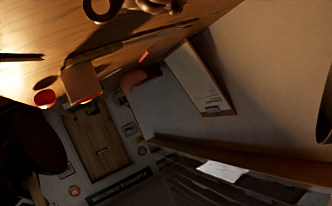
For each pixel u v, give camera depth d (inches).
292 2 14.29
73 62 14.40
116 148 166.77
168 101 46.43
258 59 20.41
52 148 4.37
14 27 7.17
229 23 21.77
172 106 45.60
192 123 40.36
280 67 18.33
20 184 3.13
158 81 46.80
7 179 2.92
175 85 40.18
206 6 15.89
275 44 17.75
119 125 165.14
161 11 7.14
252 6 18.07
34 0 6.31
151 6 6.50
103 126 164.40
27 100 20.13
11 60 9.34
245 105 25.12
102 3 9.10
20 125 3.71
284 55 17.36
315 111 16.46
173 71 33.45
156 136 66.72
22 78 13.31
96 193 152.93
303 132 18.50
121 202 152.04
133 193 161.11
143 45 20.81
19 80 13.35
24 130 3.86
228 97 27.54
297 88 17.45
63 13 8.28
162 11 7.15
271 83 20.13
